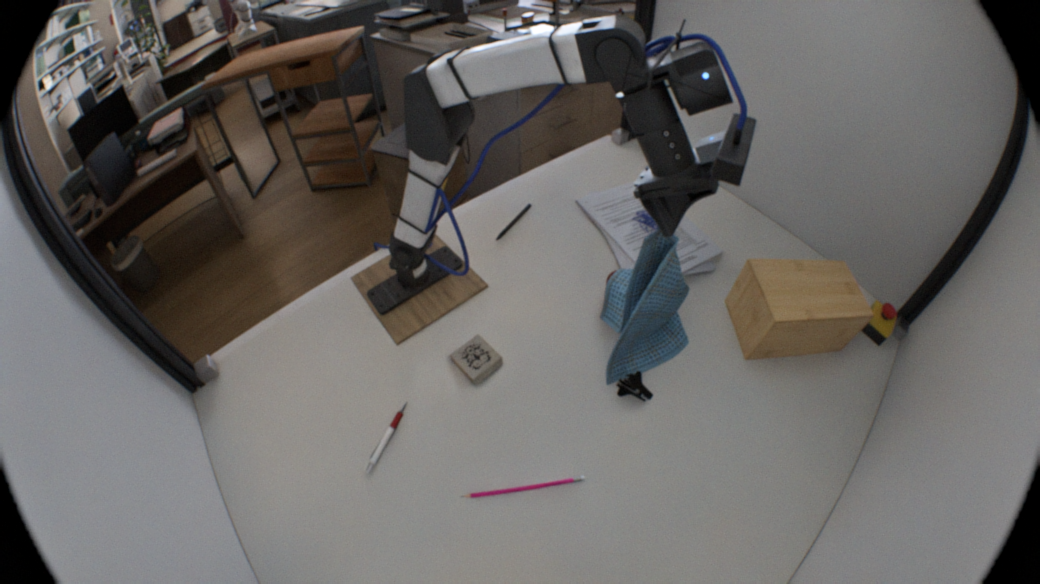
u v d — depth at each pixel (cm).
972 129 37.6
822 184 76.5
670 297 60.3
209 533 41.4
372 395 65.9
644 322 63.4
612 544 50.2
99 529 19.9
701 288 79.4
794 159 79.6
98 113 136.8
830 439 56.7
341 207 245.0
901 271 67.4
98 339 38.3
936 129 45.9
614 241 85.6
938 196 52.0
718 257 84.9
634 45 33.2
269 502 52.8
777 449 57.0
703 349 70.3
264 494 53.6
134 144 183.4
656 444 59.6
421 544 50.6
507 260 85.0
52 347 25.6
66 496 17.3
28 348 20.0
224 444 58.4
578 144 207.4
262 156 300.4
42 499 12.6
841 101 62.1
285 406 64.0
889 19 42.0
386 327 73.7
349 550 49.3
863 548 32.3
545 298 78.5
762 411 61.7
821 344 65.2
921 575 17.7
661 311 62.7
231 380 66.8
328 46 187.2
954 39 30.6
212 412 62.2
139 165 165.8
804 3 55.5
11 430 11.6
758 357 67.7
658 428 61.3
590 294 78.9
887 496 35.8
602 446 59.9
